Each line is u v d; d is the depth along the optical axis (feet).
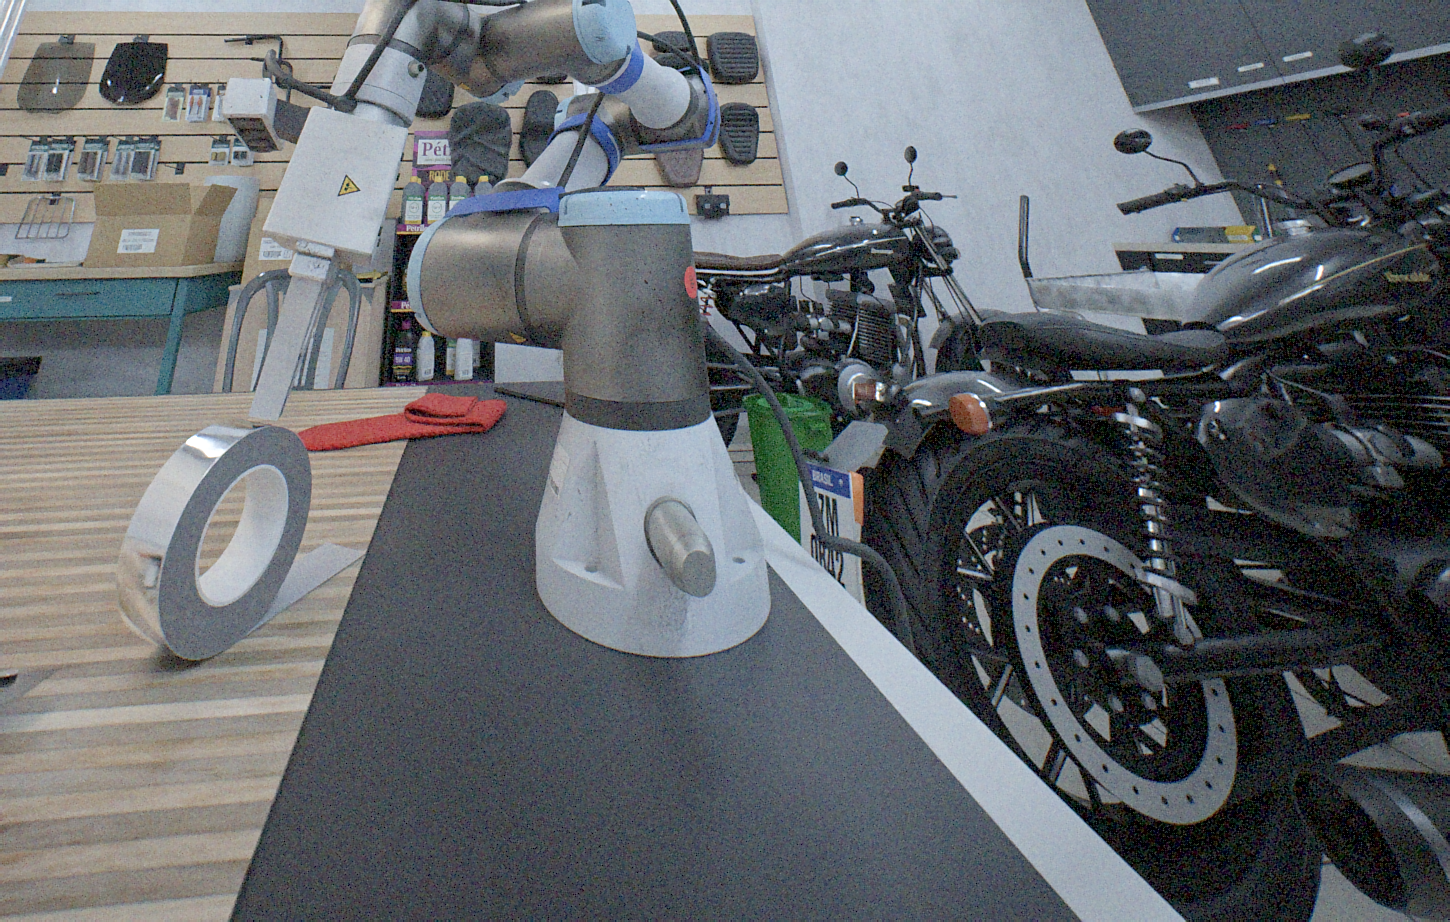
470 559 1.109
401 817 0.616
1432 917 2.127
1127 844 2.635
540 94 10.586
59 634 0.901
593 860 0.571
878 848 0.578
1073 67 11.504
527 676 0.811
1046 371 7.952
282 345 1.023
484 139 10.176
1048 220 10.275
